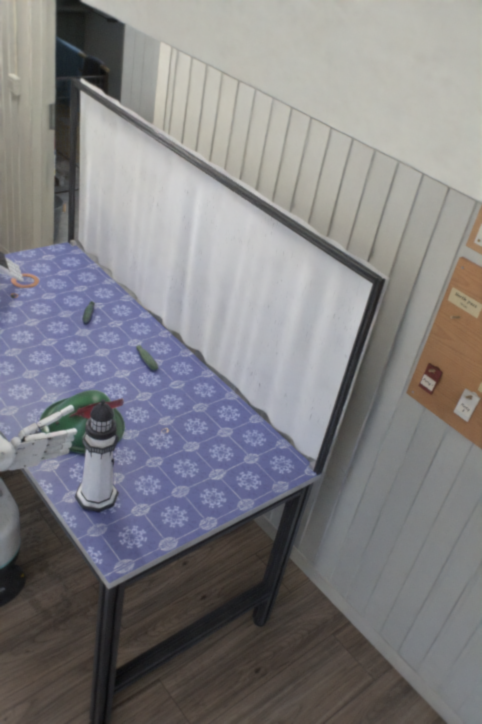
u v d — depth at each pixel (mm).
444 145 222
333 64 247
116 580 1671
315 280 1888
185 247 2339
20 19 3255
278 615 2548
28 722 2116
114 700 2210
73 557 2608
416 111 227
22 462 1601
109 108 2392
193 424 2149
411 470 2141
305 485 2042
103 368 2297
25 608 2413
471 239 1754
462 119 215
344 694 2347
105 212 2686
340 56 244
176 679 2296
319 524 2569
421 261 1899
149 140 2322
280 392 2127
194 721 2197
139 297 2654
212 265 2249
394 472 2199
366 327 1750
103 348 2383
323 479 2490
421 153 230
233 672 2347
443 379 1931
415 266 1919
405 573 2288
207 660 2366
